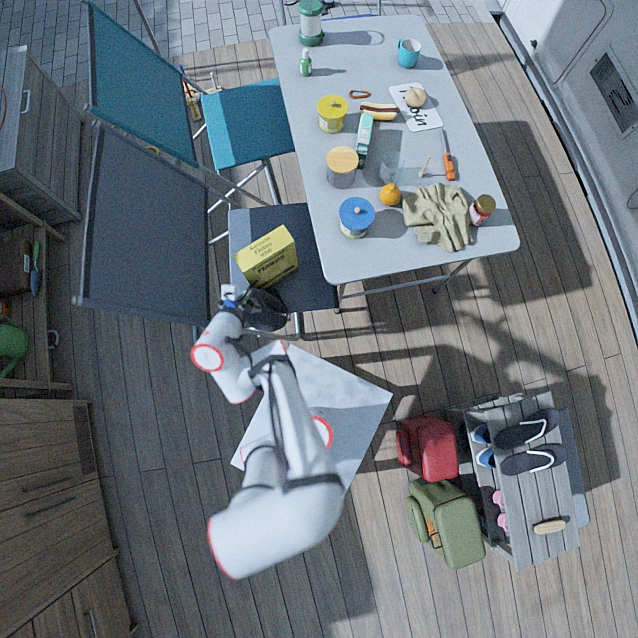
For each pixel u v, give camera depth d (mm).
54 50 2132
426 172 1198
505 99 2129
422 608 1544
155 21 2192
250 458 904
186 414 1696
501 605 1548
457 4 2310
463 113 1259
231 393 855
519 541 1122
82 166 1942
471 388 1761
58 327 1754
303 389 1187
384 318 1815
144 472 1634
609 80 1691
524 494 1155
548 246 1926
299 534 529
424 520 1428
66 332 1750
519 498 1152
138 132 1069
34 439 1195
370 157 1202
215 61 2115
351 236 1125
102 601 1282
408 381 1759
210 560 1565
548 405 1217
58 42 2147
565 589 1564
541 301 1861
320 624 1518
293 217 1430
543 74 2166
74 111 1890
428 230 1150
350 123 1228
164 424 1683
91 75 941
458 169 1206
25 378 1508
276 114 1527
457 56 2189
